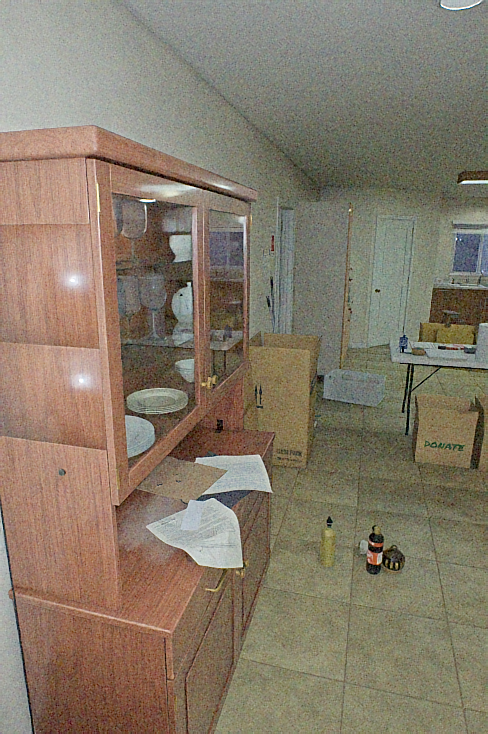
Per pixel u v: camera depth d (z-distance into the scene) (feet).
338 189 23.617
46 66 4.062
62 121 4.338
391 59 6.686
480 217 28.491
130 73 5.424
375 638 6.913
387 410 16.210
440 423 12.025
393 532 9.457
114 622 3.754
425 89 8.017
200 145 7.728
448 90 8.042
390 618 7.285
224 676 5.530
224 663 5.479
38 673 4.248
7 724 4.209
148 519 5.083
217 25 5.657
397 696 6.007
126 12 5.223
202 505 5.345
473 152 13.753
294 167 16.424
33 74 3.919
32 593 3.994
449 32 5.749
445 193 26.195
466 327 23.255
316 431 14.425
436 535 9.355
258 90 8.210
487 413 12.719
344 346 20.516
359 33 5.840
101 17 4.775
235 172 9.730
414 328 26.984
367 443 13.592
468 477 11.650
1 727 4.133
